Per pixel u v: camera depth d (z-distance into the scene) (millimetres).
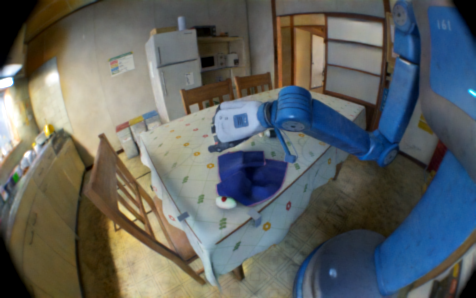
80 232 848
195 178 452
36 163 460
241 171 433
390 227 818
